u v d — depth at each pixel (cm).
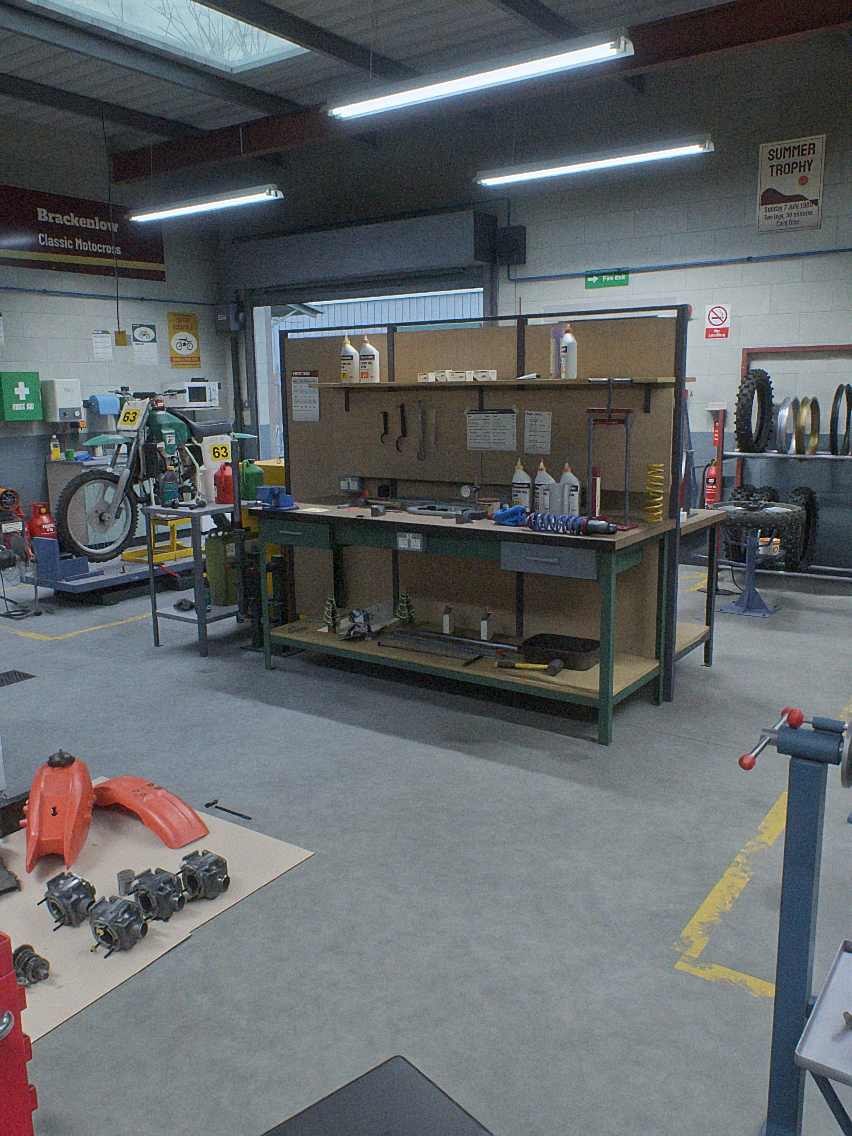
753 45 563.5
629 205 761.0
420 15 614.0
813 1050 143.8
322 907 276.2
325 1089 204.6
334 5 595.7
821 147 671.7
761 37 561.2
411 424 504.6
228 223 1021.4
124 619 626.4
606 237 776.6
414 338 498.8
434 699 457.4
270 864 300.8
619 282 776.0
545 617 480.5
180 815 318.8
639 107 743.2
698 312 743.1
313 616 536.5
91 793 320.4
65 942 260.0
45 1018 228.6
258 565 523.7
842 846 307.4
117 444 710.9
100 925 253.8
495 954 252.1
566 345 426.6
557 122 784.7
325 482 552.5
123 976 244.5
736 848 307.2
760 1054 213.2
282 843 314.5
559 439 454.8
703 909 271.9
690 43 585.2
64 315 886.8
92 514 682.7
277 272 939.7
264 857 305.3
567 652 426.7
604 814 332.8
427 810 338.1
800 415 660.1
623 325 430.5
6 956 114.2
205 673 504.9
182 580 712.2
